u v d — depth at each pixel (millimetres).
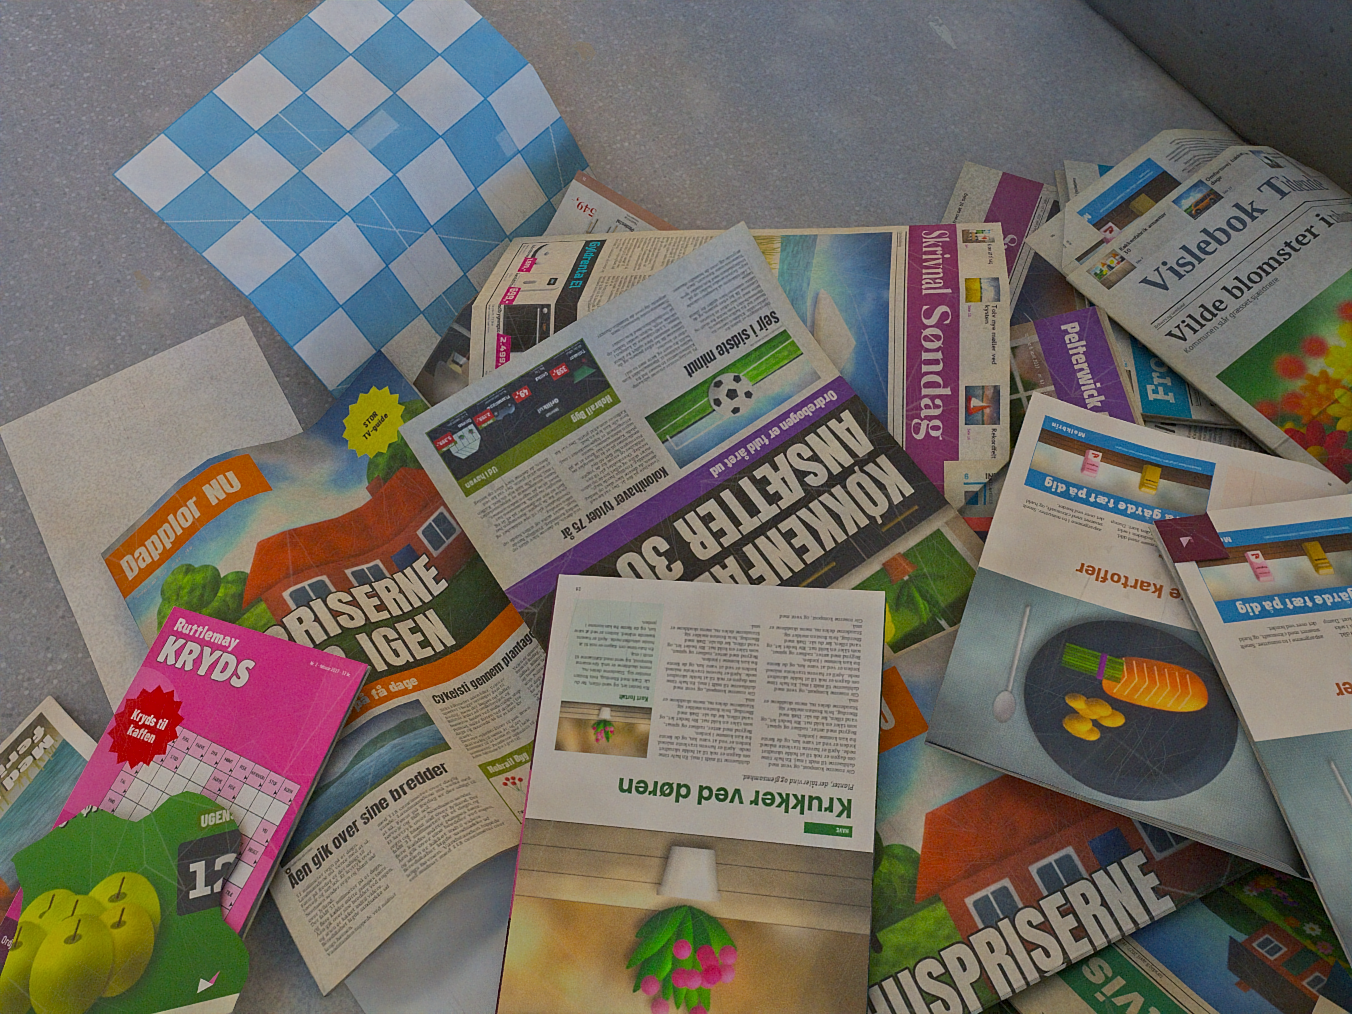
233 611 827
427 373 934
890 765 715
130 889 727
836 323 845
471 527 783
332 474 910
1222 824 651
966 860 693
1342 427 828
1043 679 711
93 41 1117
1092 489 783
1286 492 769
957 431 818
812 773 696
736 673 723
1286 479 775
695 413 818
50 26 1124
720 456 811
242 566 842
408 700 778
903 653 746
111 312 1001
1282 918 681
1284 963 657
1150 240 909
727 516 795
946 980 669
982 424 815
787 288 867
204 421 957
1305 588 721
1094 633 726
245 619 820
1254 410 843
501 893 744
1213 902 697
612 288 899
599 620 747
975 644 724
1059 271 929
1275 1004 638
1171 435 804
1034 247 941
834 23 1114
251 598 826
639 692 729
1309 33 932
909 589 772
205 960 697
